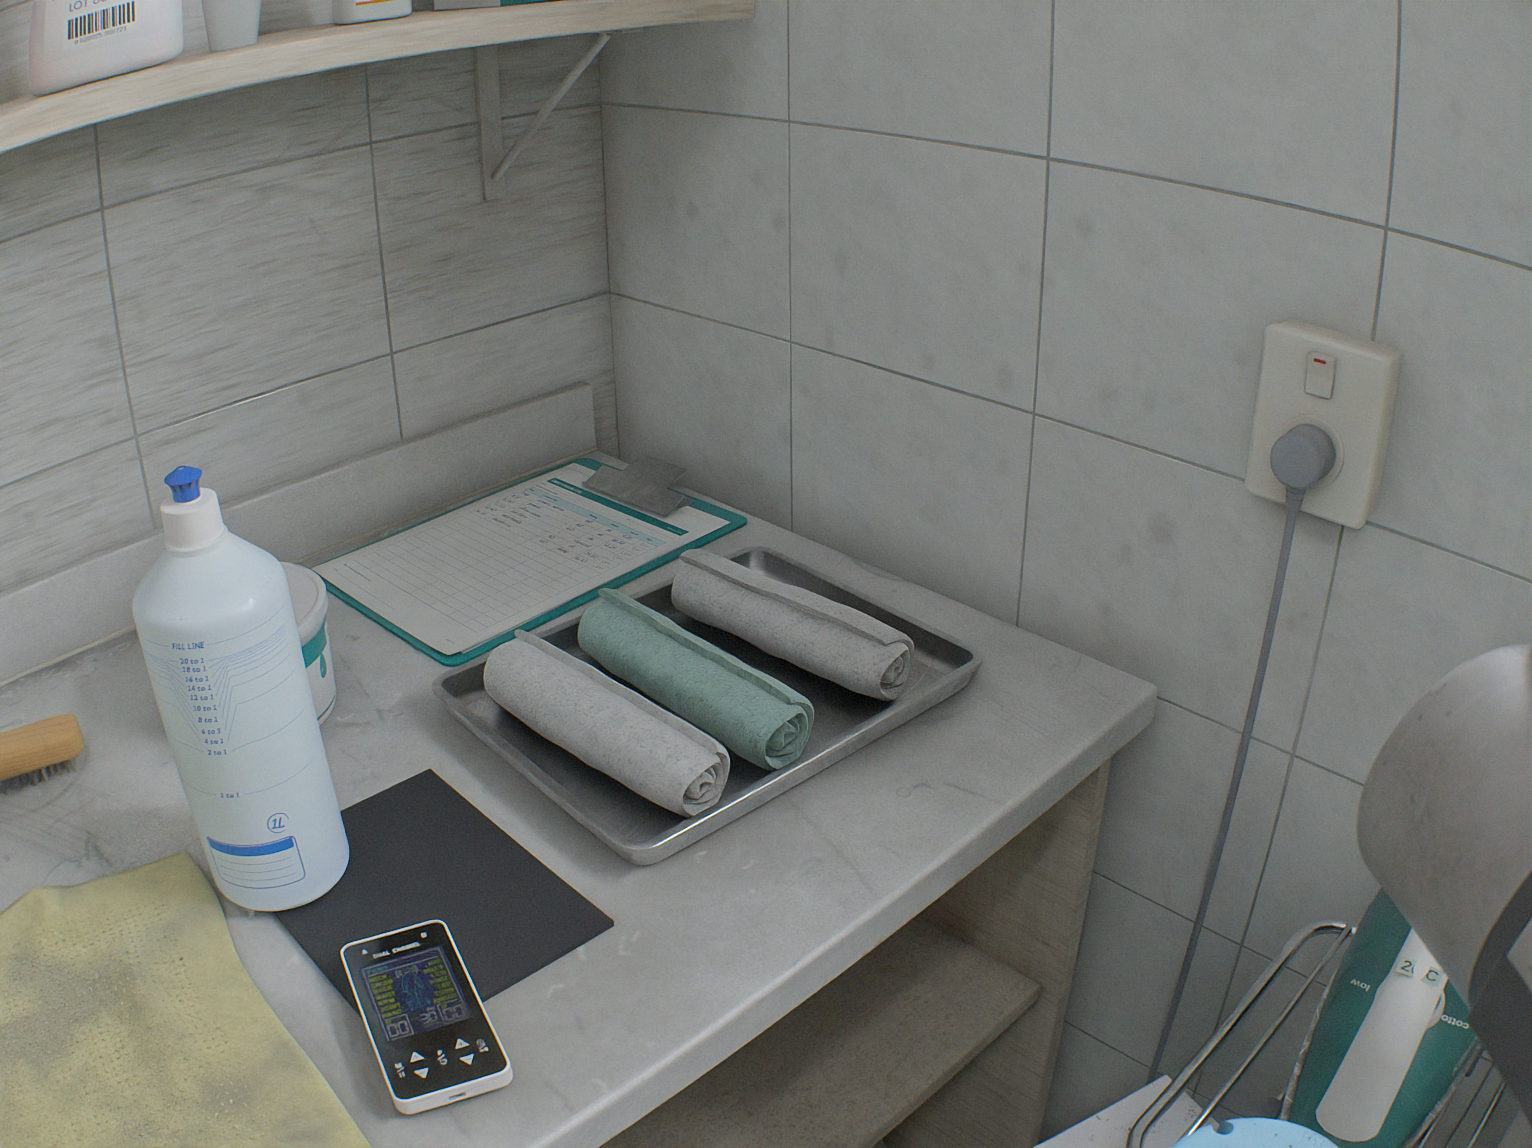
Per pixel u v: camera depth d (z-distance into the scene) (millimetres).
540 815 758
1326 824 856
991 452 972
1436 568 737
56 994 580
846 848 731
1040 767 798
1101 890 1039
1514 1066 211
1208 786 925
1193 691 908
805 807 766
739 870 714
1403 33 632
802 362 1085
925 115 905
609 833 705
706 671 812
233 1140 511
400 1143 529
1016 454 955
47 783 761
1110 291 848
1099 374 878
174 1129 511
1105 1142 634
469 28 764
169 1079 537
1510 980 219
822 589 977
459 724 844
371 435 1096
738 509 1212
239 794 619
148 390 921
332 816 675
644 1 857
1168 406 846
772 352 1107
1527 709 251
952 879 738
